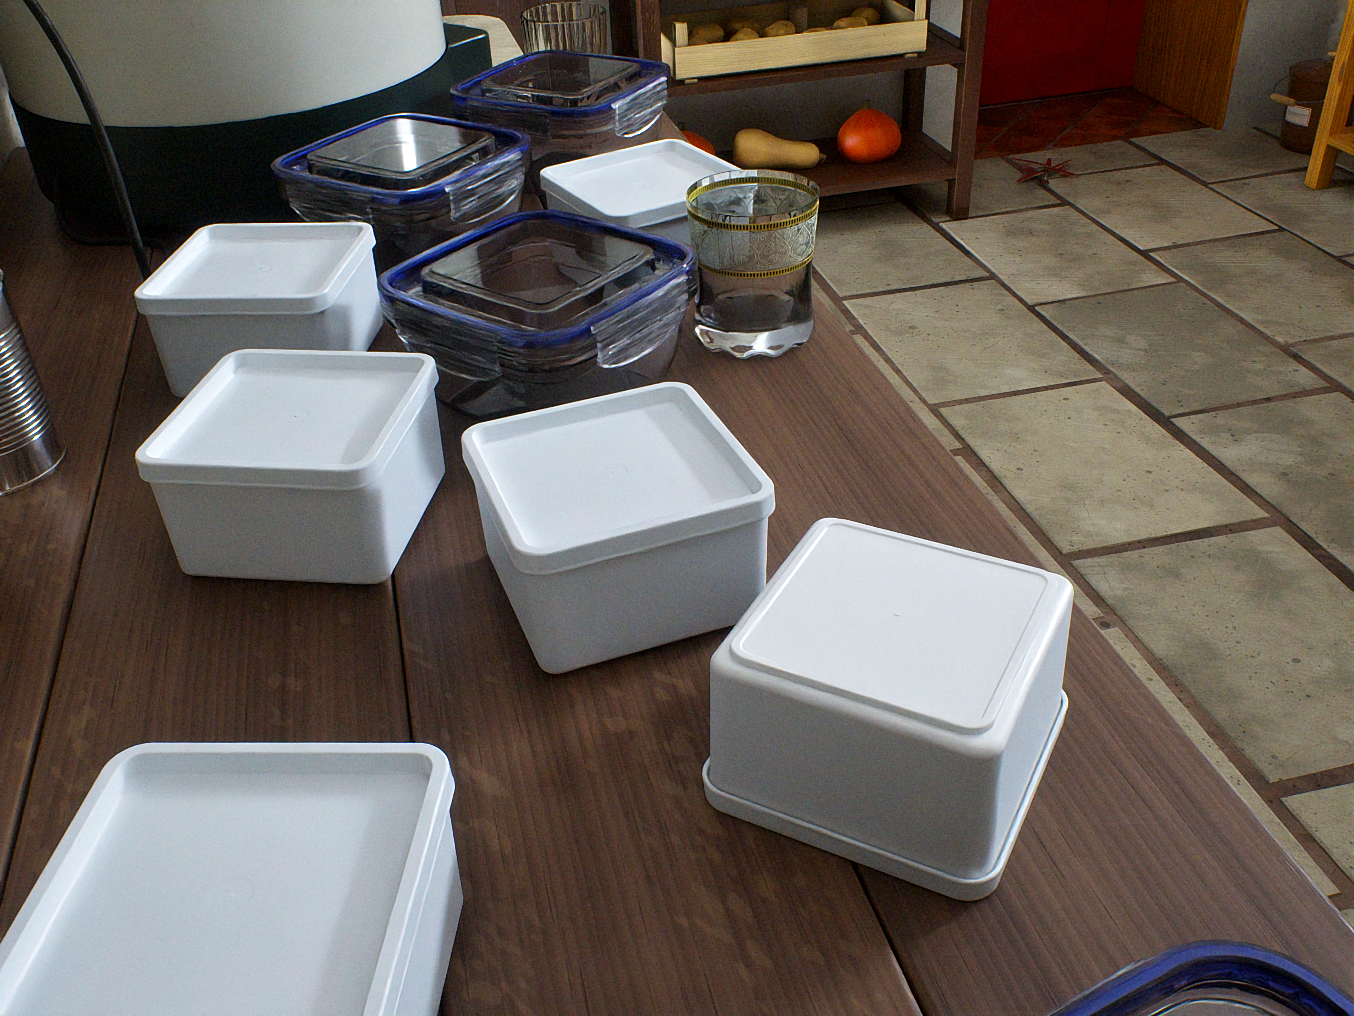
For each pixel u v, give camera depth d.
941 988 0.428
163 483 0.597
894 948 0.445
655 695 0.553
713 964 0.439
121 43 0.922
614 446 0.600
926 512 0.659
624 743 0.530
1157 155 3.577
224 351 0.768
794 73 2.941
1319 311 2.725
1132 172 3.463
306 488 0.587
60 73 0.949
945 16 3.330
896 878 0.466
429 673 0.572
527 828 0.494
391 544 0.623
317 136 0.986
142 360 0.846
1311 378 2.495
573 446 0.602
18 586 0.641
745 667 0.460
